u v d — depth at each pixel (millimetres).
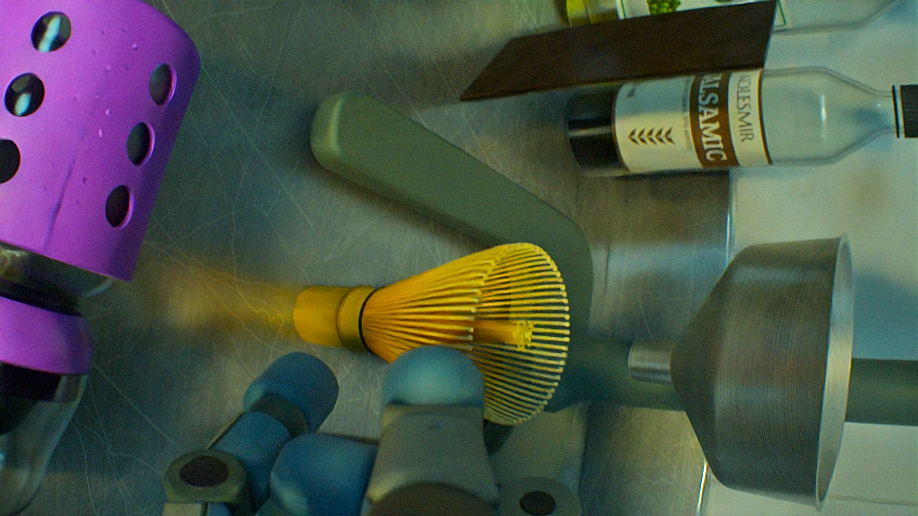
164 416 237
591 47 349
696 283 464
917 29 393
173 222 242
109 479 217
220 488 146
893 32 406
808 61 452
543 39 388
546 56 366
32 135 137
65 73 140
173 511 138
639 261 497
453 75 370
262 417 175
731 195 459
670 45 312
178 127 182
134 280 229
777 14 373
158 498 232
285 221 283
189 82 177
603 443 486
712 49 290
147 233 233
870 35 419
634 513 457
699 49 296
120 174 156
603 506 474
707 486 434
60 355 151
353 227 314
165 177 239
